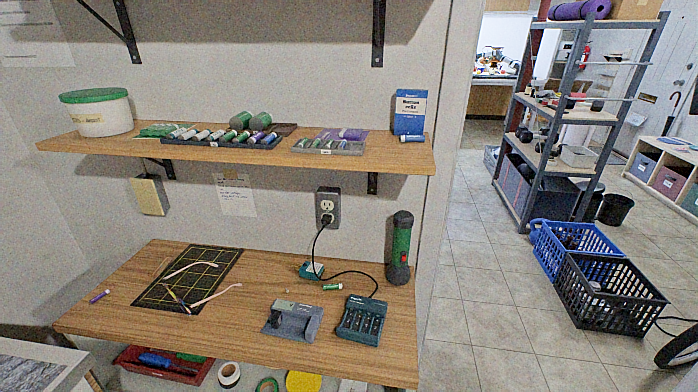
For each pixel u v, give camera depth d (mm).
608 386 1405
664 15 1676
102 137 657
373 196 787
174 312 719
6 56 766
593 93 4569
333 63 652
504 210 2758
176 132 632
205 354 647
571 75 1877
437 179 722
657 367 1482
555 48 3696
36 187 928
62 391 542
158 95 751
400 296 760
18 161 879
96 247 1055
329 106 696
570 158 2211
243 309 726
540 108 2238
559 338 1622
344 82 666
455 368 1481
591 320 1656
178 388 810
